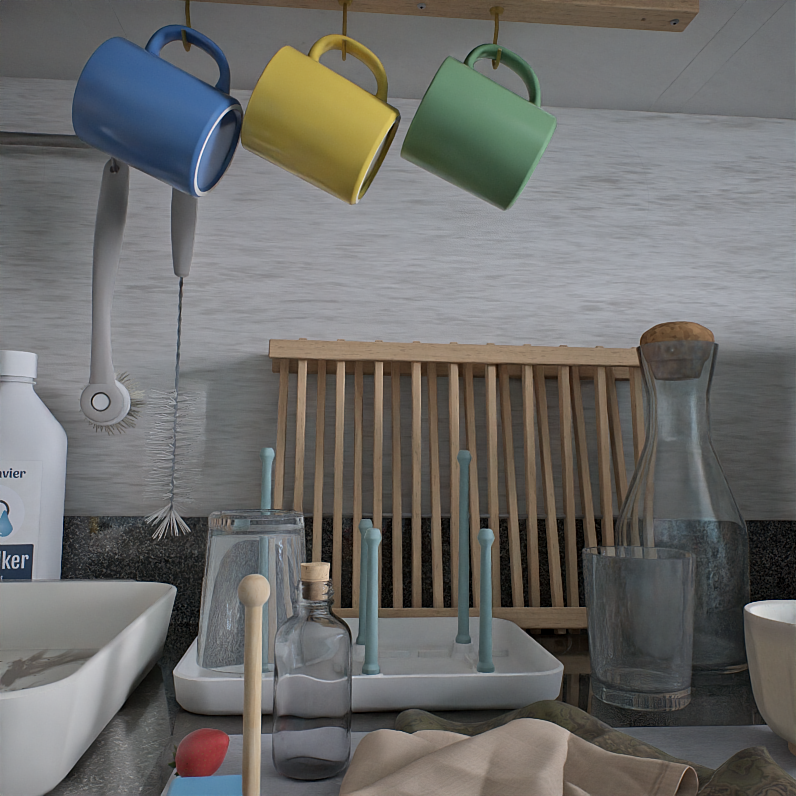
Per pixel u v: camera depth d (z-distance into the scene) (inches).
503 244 30.64
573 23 24.13
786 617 17.61
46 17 25.41
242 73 28.91
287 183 30.06
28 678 19.80
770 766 12.19
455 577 26.66
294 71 21.01
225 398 29.16
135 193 29.50
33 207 29.12
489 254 30.55
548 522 27.34
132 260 29.28
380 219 30.28
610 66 28.07
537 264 30.69
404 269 30.19
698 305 31.15
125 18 25.40
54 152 29.36
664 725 17.65
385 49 27.09
